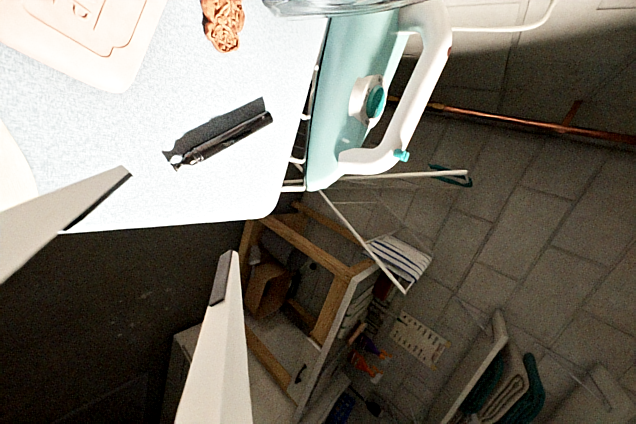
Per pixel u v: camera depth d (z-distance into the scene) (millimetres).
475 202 1125
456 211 1175
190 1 161
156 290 1167
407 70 815
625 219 852
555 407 990
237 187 257
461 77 733
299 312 1729
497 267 1086
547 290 987
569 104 673
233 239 1427
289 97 261
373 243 987
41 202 57
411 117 264
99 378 1129
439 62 247
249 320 1615
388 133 278
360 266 1129
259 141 254
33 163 137
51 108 133
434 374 1275
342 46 270
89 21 115
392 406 1423
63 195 63
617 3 355
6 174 130
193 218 232
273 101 247
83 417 1141
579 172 915
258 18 200
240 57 202
